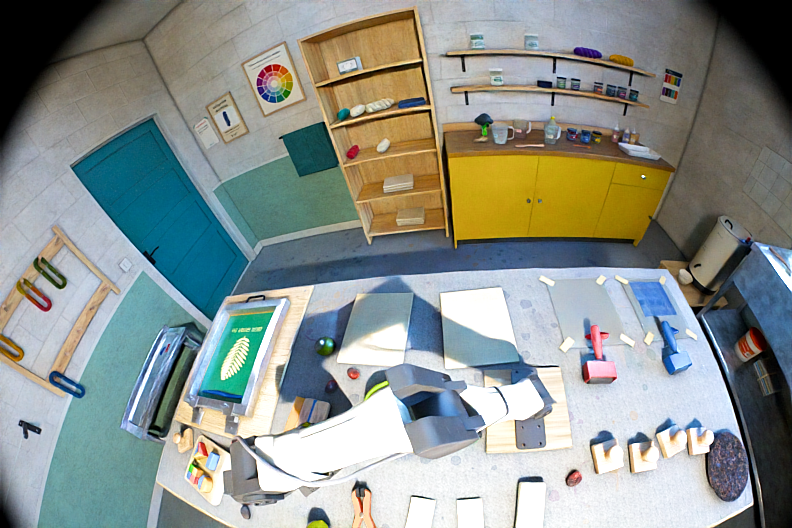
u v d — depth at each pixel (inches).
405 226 92.97
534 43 39.52
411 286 33.69
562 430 19.77
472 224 77.74
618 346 23.14
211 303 89.53
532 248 81.43
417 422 8.61
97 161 34.02
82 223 33.41
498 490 18.58
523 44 43.06
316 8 37.02
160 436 56.03
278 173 85.14
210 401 26.83
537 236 78.08
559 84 48.24
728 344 38.06
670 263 59.49
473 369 25.58
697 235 56.96
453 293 31.11
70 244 30.56
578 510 15.73
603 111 53.12
